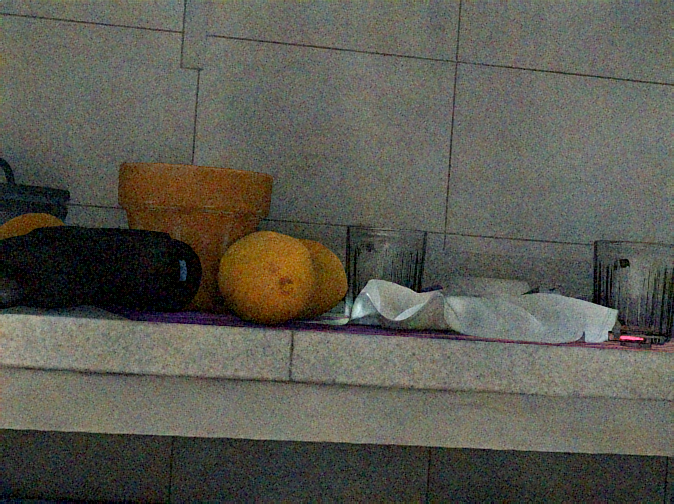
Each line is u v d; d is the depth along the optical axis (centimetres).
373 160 176.3
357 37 175.8
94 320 108.9
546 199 181.5
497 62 180.0
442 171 178.3
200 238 137.2
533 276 179.2
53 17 167.4
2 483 166.1
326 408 117.0
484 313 128.4
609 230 183.5
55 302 116.9
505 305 131.6
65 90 167.7
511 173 180.4
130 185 138.3
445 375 115.2
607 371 118.4
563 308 133.2
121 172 140.2
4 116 166.1
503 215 180.2
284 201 173.7
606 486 183.4
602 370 118.3
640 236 184.4
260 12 173.0
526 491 180.9
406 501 177.3
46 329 107.9
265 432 115.9
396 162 176.9
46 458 167.2
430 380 114.9
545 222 181.5
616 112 183.7
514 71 180.5
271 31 173.3
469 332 127.9
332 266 134.9
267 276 113.1
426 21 177.8
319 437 116.9
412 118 177.4
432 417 119.1
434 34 178.1
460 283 167.8
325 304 135.1
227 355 111.1
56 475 167.5
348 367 113.3
